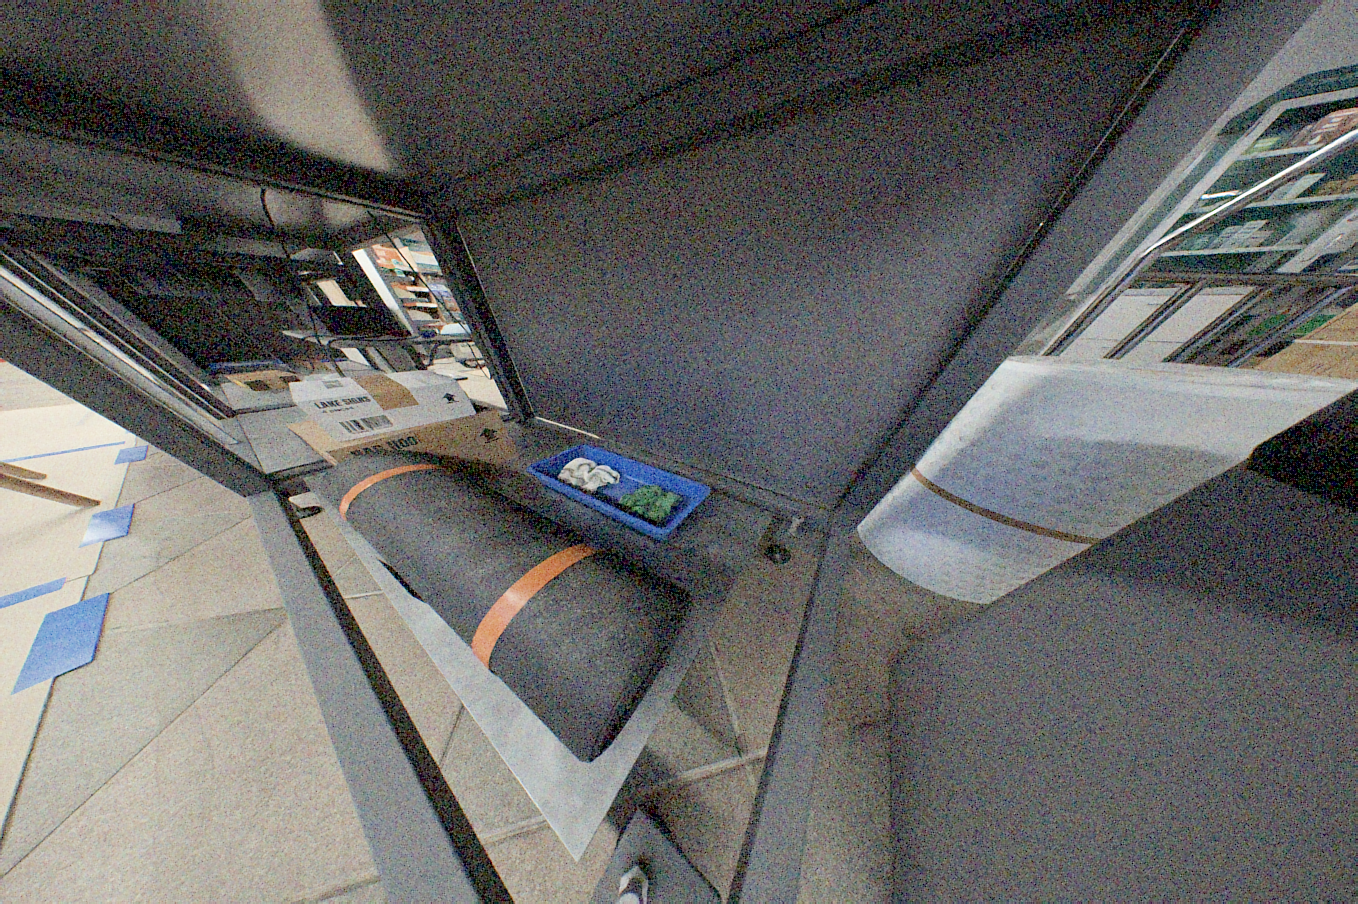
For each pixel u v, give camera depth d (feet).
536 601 0.708
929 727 0.874
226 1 0.678
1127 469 0.908
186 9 0.698
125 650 1.246
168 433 1.418
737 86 0.825
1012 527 1.204
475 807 0.871
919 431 1.098
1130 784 0.442
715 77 0.837
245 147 1.287
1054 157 0.689
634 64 0.818
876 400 1.215
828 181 0.911
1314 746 0.324
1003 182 0.746
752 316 1.280
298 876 0.759
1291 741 0.338
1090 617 0.591
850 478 1.504
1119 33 0.577
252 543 1.827
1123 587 0.560
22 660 1.196
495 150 1.272
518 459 2.173
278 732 1.016
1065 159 0.684
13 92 0.948
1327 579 0.360
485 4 0.669
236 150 1.274
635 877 0.602
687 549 1.373
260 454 2.151
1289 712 0.346
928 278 0.921
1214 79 0.510
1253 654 0.388
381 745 0.745
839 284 1.050
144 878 0.751
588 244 1.504
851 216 0.930
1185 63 0.515
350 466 1.296
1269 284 1.952
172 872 0.760
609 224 1.379
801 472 1.650
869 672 1.229
